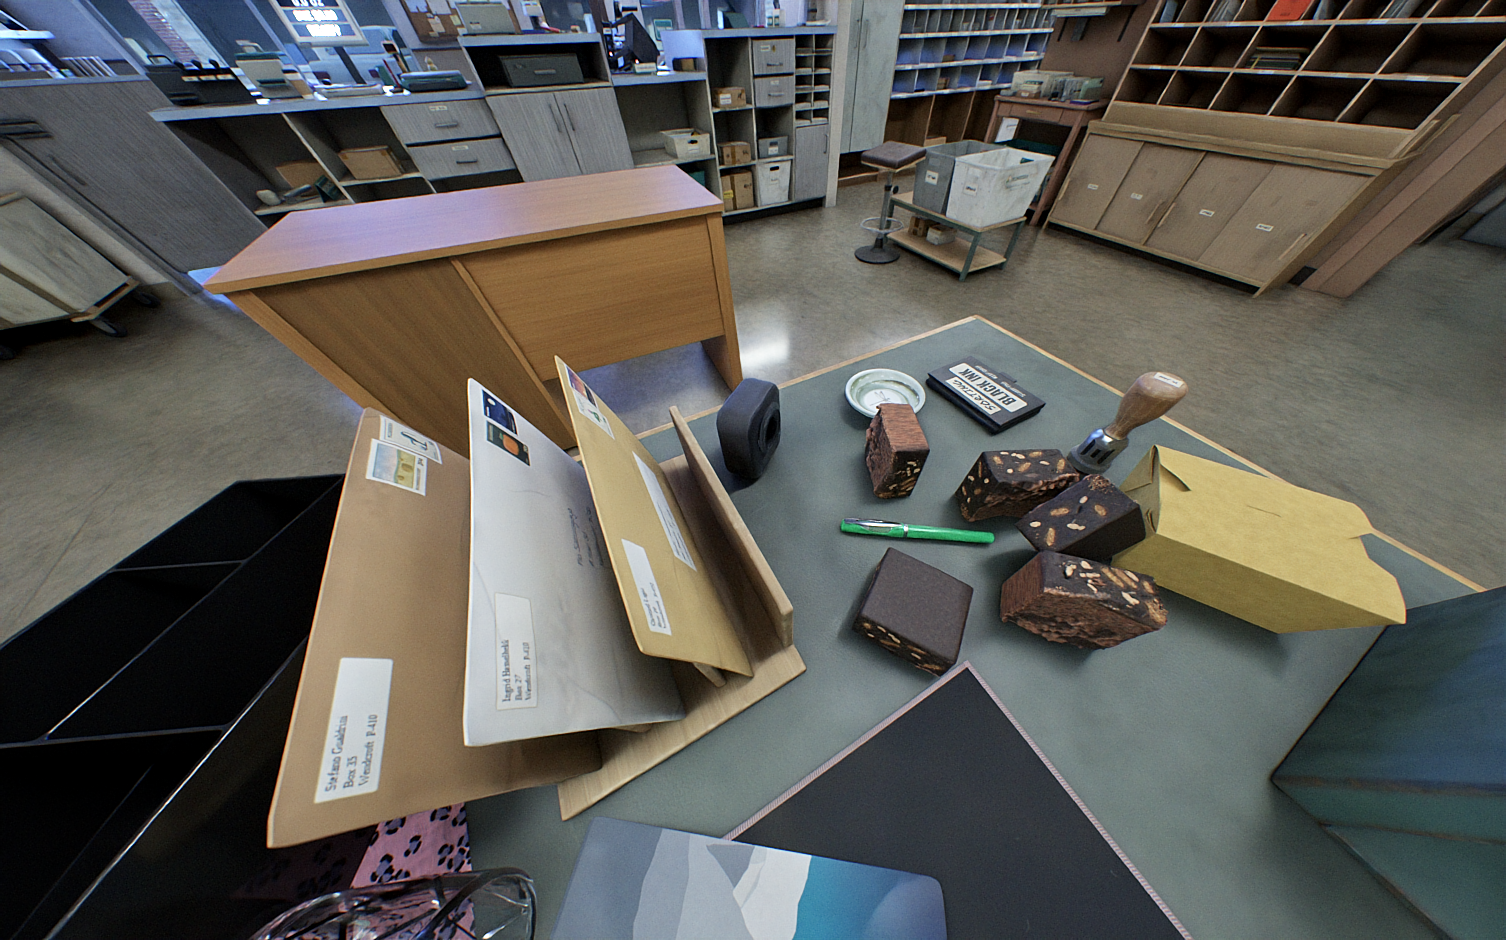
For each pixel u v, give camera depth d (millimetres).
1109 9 2430
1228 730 241
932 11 3337
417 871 206
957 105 4115
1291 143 1958
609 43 2565
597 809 222
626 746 233
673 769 233
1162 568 286
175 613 250
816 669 268
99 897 130
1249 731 240
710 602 235
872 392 456
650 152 2939
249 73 1922
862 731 244
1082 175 2722
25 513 1378
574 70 2202
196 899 151
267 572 238
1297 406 1622
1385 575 236
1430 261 2530
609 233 1068
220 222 2446
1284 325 2045
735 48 2637
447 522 215
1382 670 243
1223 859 204
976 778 226
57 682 208
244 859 164
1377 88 1793
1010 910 192
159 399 1808
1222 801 219
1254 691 254
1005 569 314
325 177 2245
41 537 1309
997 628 284
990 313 2190
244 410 1741
